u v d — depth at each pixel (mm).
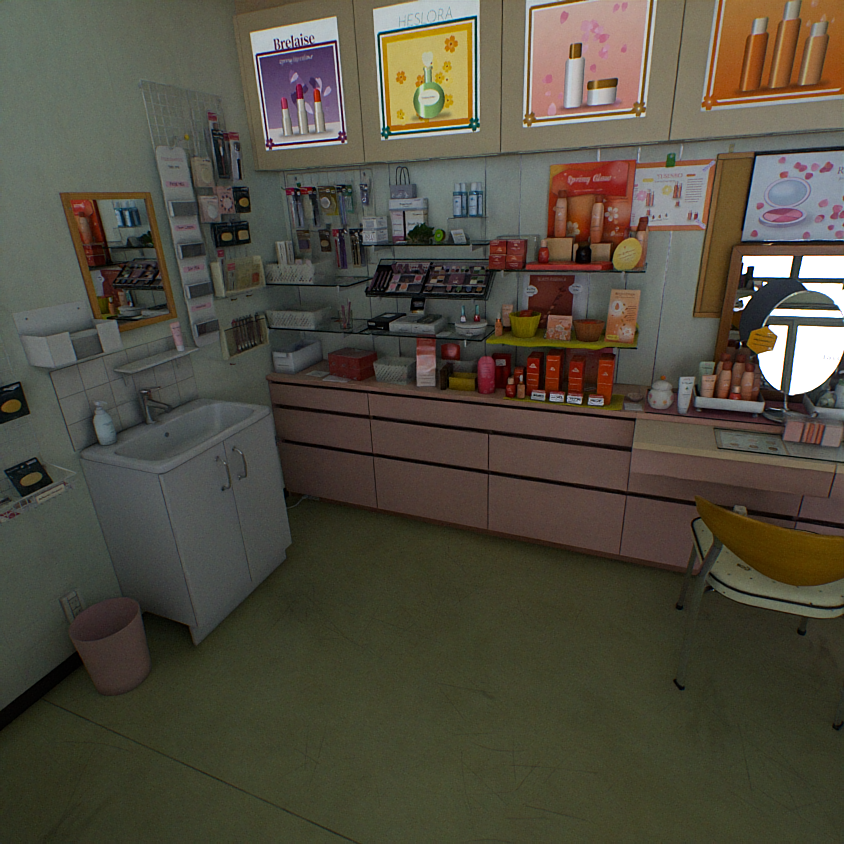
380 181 2591
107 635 2004
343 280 2867
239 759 1669
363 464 2837
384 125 2304
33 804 1566
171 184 2142
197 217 2281
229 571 2163
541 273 2462
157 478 1811
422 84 2186
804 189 1982
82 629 1916
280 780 1602
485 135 2161
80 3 1778
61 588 1943
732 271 2133
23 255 1704
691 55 1823
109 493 1952
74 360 1764
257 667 1999
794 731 1681
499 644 2055
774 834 1417
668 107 1900
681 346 2349
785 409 2037
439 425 2620
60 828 1502
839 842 1394
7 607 1778
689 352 2357
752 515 2161
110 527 2032
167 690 1919
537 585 2356
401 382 2618
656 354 2401
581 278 2399
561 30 1941
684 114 1890
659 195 2167
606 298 2394
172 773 1636
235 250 2555
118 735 1762
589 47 1928
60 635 1960
